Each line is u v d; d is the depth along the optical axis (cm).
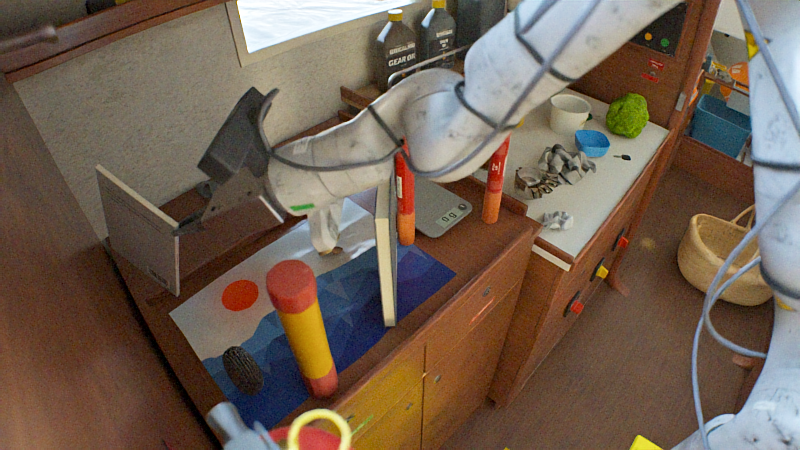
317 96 111.9
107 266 68.7
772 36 20.9
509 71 28.7
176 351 62.0
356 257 76.9
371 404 64.5
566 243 92.0
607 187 107.1
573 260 86.0
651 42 119.7
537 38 26.4
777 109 20.9
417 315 68.1
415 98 36.2
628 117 118.7
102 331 34.5
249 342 63.8
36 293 21.7
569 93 149.4
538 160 116.3
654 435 133.1
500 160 73.4
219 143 34.6
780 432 24.6
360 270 75.0
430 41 118.9
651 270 194.6
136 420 26.4
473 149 34.5
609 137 126.2
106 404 22.3
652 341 164.4
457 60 135.9
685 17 107.1
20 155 37.8
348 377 59.8
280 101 104.1
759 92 22.3
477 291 71.8
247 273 74.7
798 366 27.4
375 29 115.5
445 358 81.2
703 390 144.0
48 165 56.6
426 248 79.3
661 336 165.9
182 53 80.3
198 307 68.7
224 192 44.5
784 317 27.3
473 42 117.3
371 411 66.1
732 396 139.9
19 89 58.3
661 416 138.5
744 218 221.8
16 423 11.8
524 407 146.9
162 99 81.2
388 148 40.5
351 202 89.3
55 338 20.6
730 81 226.7
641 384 149.8
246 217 42.0
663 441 130.8
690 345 160.8
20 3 53.8
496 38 28.9
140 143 81.2
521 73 28.4
